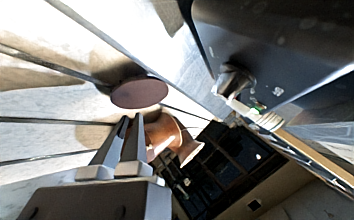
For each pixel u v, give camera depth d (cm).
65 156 19.2
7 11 7.9
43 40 9.7
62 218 6.4
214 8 6.6
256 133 332.4
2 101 10.5
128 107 19.3
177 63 13.4
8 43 8.7
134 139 10.9
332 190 216.2
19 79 10.3
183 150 29.6
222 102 41.4
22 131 13.0
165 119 25.4
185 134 31.7
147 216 5.7
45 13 8.9
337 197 200.9
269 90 9.3
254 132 335.2
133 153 9.8
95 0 6.2
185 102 35.4
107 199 6.4
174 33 10.6
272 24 5.0
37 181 33.2
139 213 5.6
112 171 10.7
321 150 162.6
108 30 7.4
